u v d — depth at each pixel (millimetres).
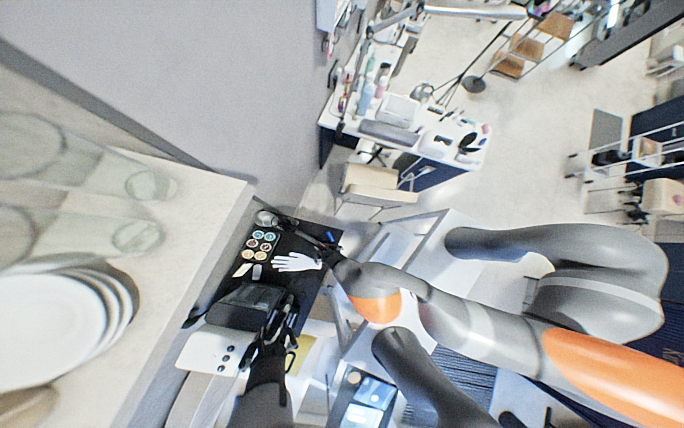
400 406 1508
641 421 184
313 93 738
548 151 2098
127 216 191
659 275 325
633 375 188
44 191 172
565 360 213
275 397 239
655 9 1727
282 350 338
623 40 1976
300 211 1627
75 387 166
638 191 2059
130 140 219
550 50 2338
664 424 172
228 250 613
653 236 2025
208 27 248
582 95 2299
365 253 1429
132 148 225
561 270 378
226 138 374
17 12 126
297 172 1038
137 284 184
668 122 2032
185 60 239
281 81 477
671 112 2040
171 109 248
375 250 1376
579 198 2061
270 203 819
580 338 228
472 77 2063
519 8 501
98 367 171
